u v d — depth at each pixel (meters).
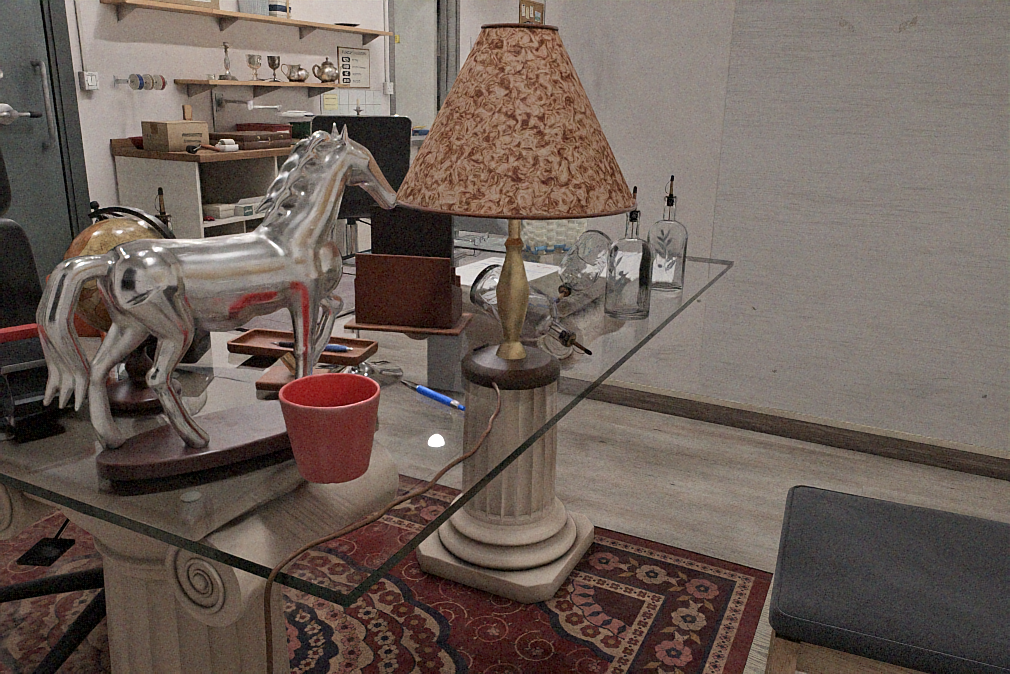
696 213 2.835
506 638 1.778
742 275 2.818
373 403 0.855
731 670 1.697
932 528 1.349
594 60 2.860
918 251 2.553
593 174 1.031
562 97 1.032
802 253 2.710
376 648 1.736
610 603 1.910
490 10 7.237
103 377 0.863
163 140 3.833
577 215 0.998
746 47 2.628
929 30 2.393
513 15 7.648
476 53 1.054
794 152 2.643
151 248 0.823
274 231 0.909
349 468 0.862
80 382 0.815
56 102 3.721
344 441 0.844
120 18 3.934
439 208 1.012
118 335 0.862
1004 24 2.308
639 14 2.752
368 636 1.773
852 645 1.088
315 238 0.927
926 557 1.269
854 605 1.135
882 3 2.428
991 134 2.389
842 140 2.570
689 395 3.003
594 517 2.306
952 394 2.613
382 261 1.393
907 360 2.648
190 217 3.874
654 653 1.743
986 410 2.580
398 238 1.438
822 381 2.787
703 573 2.039
